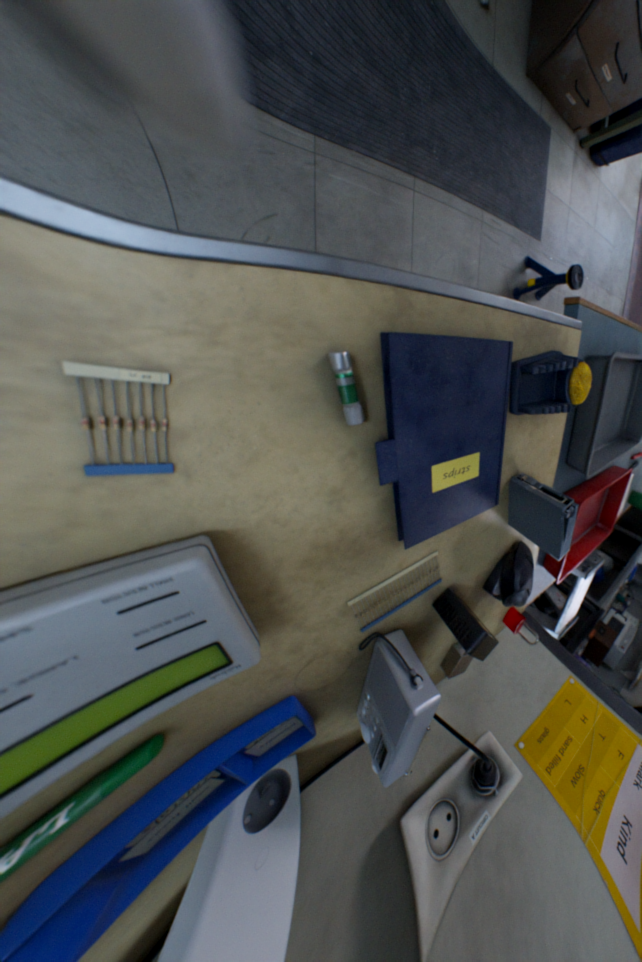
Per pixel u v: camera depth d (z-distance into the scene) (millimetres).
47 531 98
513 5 755
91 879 157
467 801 258
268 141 516
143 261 93
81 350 90
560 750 337
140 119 409
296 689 225
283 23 473
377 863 233
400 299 185
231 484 148
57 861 145
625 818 267
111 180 407
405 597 292
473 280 1079
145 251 93
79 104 383
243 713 191
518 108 905
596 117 1014
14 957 141
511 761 300
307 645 220
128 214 426
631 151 1170
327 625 230
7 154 367
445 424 232
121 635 104
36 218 79
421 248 888
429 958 204
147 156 421
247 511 159
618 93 879
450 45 673
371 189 714
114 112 397
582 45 743
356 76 567
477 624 292
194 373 120
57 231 81
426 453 228
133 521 116
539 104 961
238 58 451
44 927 146
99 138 394
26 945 143
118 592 99
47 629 90
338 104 567
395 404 194
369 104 610
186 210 473
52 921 148
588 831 258
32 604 89
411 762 238
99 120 392
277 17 467
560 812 272
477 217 986
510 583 375
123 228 88
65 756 106
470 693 416
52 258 81
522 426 339
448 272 991
